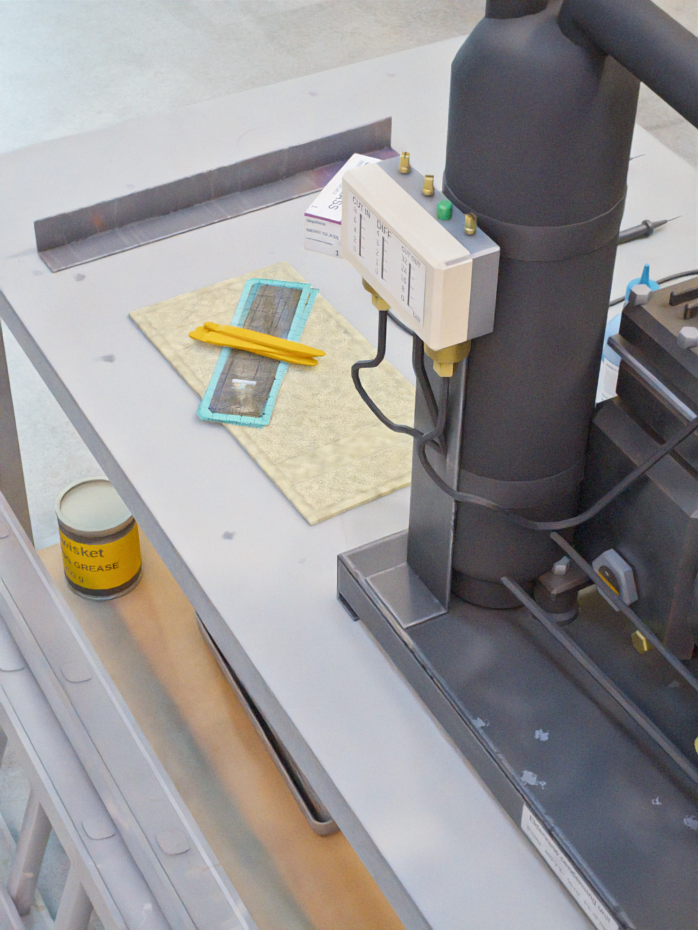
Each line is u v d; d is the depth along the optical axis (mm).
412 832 1204
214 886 1642
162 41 3710
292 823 1875
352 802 1223
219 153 1882
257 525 1437
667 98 938
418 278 1052
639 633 1211
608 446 1185
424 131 1924
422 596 1304
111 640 2074
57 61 3635
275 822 1876
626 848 1137
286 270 1710
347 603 1367
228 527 1435
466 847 1196
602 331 1145
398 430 1223
